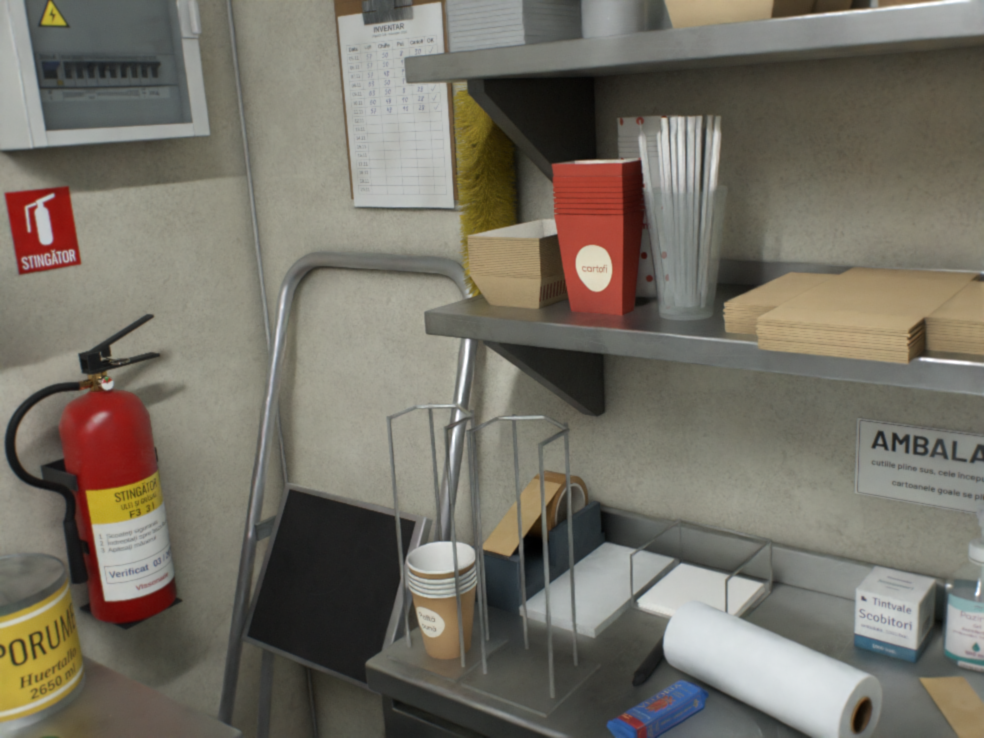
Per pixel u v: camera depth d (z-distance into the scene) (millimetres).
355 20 1531
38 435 1498
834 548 1277
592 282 1127
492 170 1395
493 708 1079
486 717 1082
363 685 1502
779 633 1193
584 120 1309
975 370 850
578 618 1232
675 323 1063
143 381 1637
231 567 1829
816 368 933
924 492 1190
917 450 1183
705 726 1025
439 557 1210
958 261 1107
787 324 912
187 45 1526
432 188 1517
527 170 1418
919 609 1100
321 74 1609
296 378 1826
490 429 1576
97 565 1492
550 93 1238
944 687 1064
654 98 1276
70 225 1504
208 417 1752
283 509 1699
